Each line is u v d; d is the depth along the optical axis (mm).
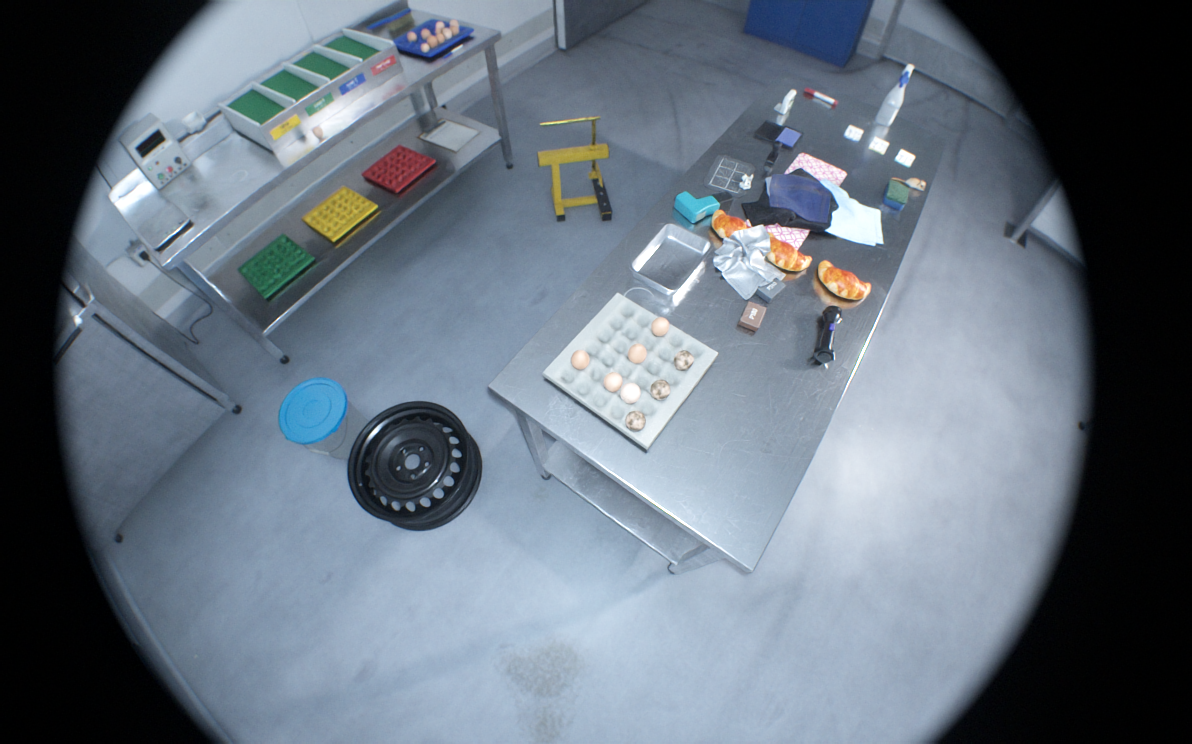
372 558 1682
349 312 2245
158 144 1494
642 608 1578
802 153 1448
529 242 2429
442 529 1731
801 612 1544
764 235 1235
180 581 1629
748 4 3696
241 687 1447
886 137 1502
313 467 1861
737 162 1427
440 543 1706
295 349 2150
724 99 3046
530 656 1513
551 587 1622
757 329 1109
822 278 1171
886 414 1895
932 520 1669
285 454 1892
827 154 1450
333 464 1866
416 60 1930
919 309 2154
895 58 3366
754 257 1179
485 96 3138
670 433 1000
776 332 1117
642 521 1514
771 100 1608
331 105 1712
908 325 2110
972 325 2101
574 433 1006
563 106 3037
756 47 3432
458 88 2937
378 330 2186
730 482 944
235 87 1845
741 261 1201
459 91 2958
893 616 1513
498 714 1426
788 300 1162
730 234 1230
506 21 2917
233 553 1689
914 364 2007
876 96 3094
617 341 1097
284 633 1548
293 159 1613
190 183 1596
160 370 1500
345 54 1744
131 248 1788
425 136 2567
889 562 1606
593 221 2490
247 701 1424
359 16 2126
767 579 1606
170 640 1511
